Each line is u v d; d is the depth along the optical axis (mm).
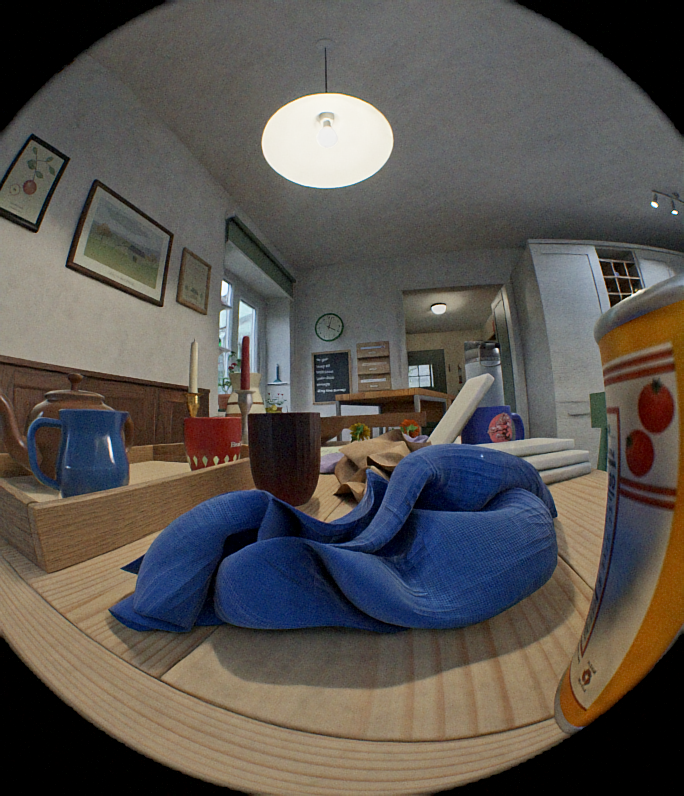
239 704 61
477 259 2680
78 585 110
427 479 139
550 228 2201
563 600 100
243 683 72
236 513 131
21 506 115
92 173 829
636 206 1588
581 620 81
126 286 1080
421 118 1288
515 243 2519
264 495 136
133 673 62
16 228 566
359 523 152
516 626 92
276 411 2442
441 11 574
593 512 196
